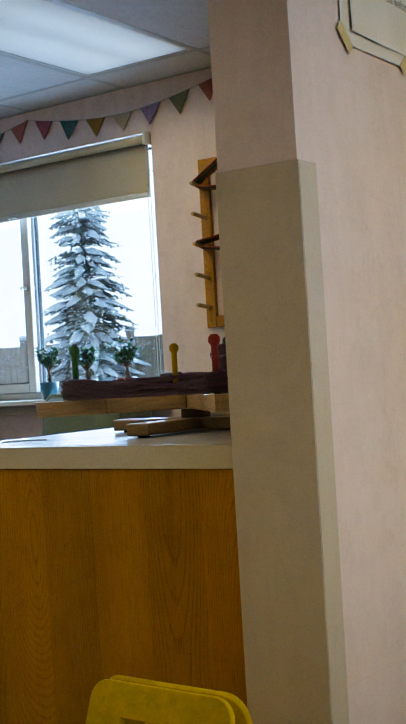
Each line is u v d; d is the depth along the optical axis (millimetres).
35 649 1778
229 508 1565
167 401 1958
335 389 1470
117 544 1678
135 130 5340
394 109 1672
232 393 1481
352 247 1533
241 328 1470
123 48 4730
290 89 1423
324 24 1504
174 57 4900
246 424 1469
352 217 1538
